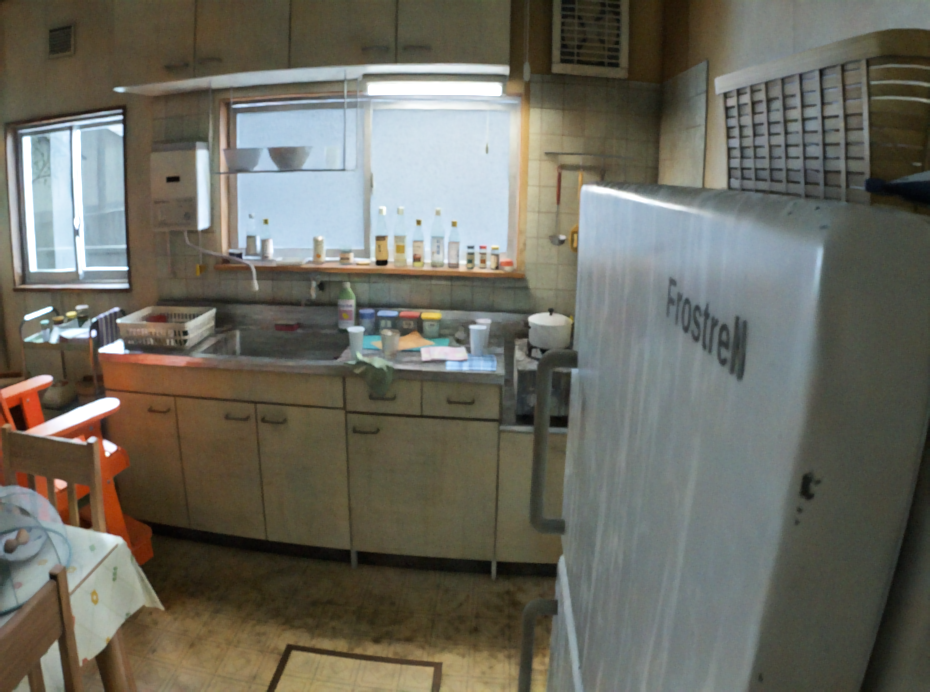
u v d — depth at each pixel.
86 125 2.763
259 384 2.297
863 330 0.140
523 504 2.331
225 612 2.122
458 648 2.045
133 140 2.653
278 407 2.309
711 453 0.231
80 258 2.919
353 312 2.685
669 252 0.301
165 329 2.356
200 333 2.496
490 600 2.308
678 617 0.257
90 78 2.594
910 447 0.146
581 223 0.636
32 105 2.635
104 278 2.945
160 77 2.234
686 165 2.134
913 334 0.139
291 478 2.371
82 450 1.396
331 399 2.290
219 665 1.858
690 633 0.238
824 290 0.147
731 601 0.198
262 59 2.204
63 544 1.198
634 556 0.350
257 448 2.354
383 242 2.685
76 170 2.816
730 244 0.217
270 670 1.871
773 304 0.178
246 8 2.162
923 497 0.158
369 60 2.186
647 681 0.297
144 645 1.884
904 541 0.166
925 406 0.144
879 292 0.137
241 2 2.157
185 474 2.406
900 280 0.136
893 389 0.142
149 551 2.247
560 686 0.641
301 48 2.188
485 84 2.408
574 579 0.591
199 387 2.318
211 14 2.172
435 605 2.269
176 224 2.587
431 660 1.983
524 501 2.328
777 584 0.166
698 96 1.972
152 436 2.380
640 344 0.361
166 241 2.744
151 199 2.573
